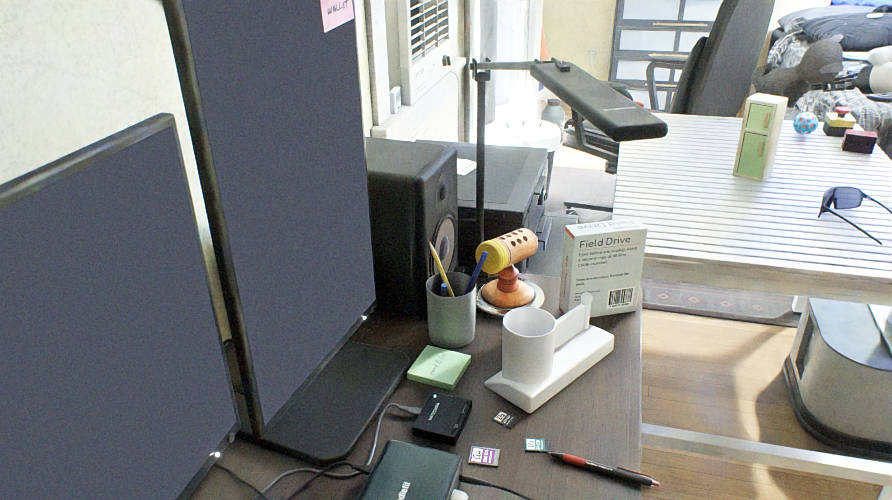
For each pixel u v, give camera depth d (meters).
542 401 0.944
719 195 1.638
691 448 1.601
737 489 1.730
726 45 2.250
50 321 0.463
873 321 1.876
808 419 1.896
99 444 0.525
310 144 0.801
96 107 0.833
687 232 1.463
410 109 1.919
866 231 1.458
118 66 0.862
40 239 0.447
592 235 1.061
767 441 1.879
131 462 0.565
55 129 0.776
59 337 0.473
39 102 0.751
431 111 2.247
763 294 2.555
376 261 1.111
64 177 0.461
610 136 0.609
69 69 0.786
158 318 0.578
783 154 1.884
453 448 0.878
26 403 0.452
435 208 1.081
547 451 0.867
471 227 1.305
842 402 1.789
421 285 1.101
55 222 0.458
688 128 2.108
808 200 1.602
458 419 0.904
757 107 1.641
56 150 0.781
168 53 0.953
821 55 1.716
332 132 0.845
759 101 1.630
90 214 0.488
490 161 1.502
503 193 1.339
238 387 0.963
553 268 1.416
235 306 0.714
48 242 0.454
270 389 0.805
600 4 4.623
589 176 3.660
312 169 0.814
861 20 3.583
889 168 1.774
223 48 0.629
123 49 0.867
